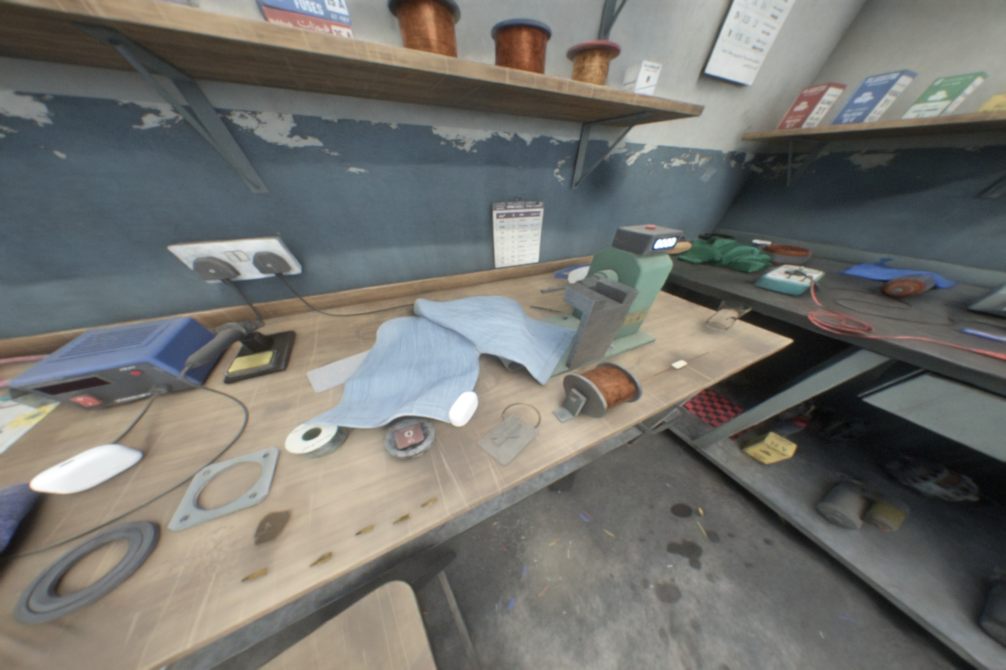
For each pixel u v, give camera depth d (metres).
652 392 0.387
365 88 0.351
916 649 0.605
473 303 0.487
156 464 0.283
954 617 0.556
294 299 0.554
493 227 0.658
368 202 0.502
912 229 0.720
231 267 0.444
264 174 0.413
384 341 0.482
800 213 0.890
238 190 0.413
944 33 0.590
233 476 0.273
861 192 0.768
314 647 0.330
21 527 0.232
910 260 0.729
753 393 1.121
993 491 0.772
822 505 0.707
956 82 0.532
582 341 0.361
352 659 0.322
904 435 0.882
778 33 0.614
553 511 0.842
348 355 0.454
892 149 0.699
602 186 0.712
